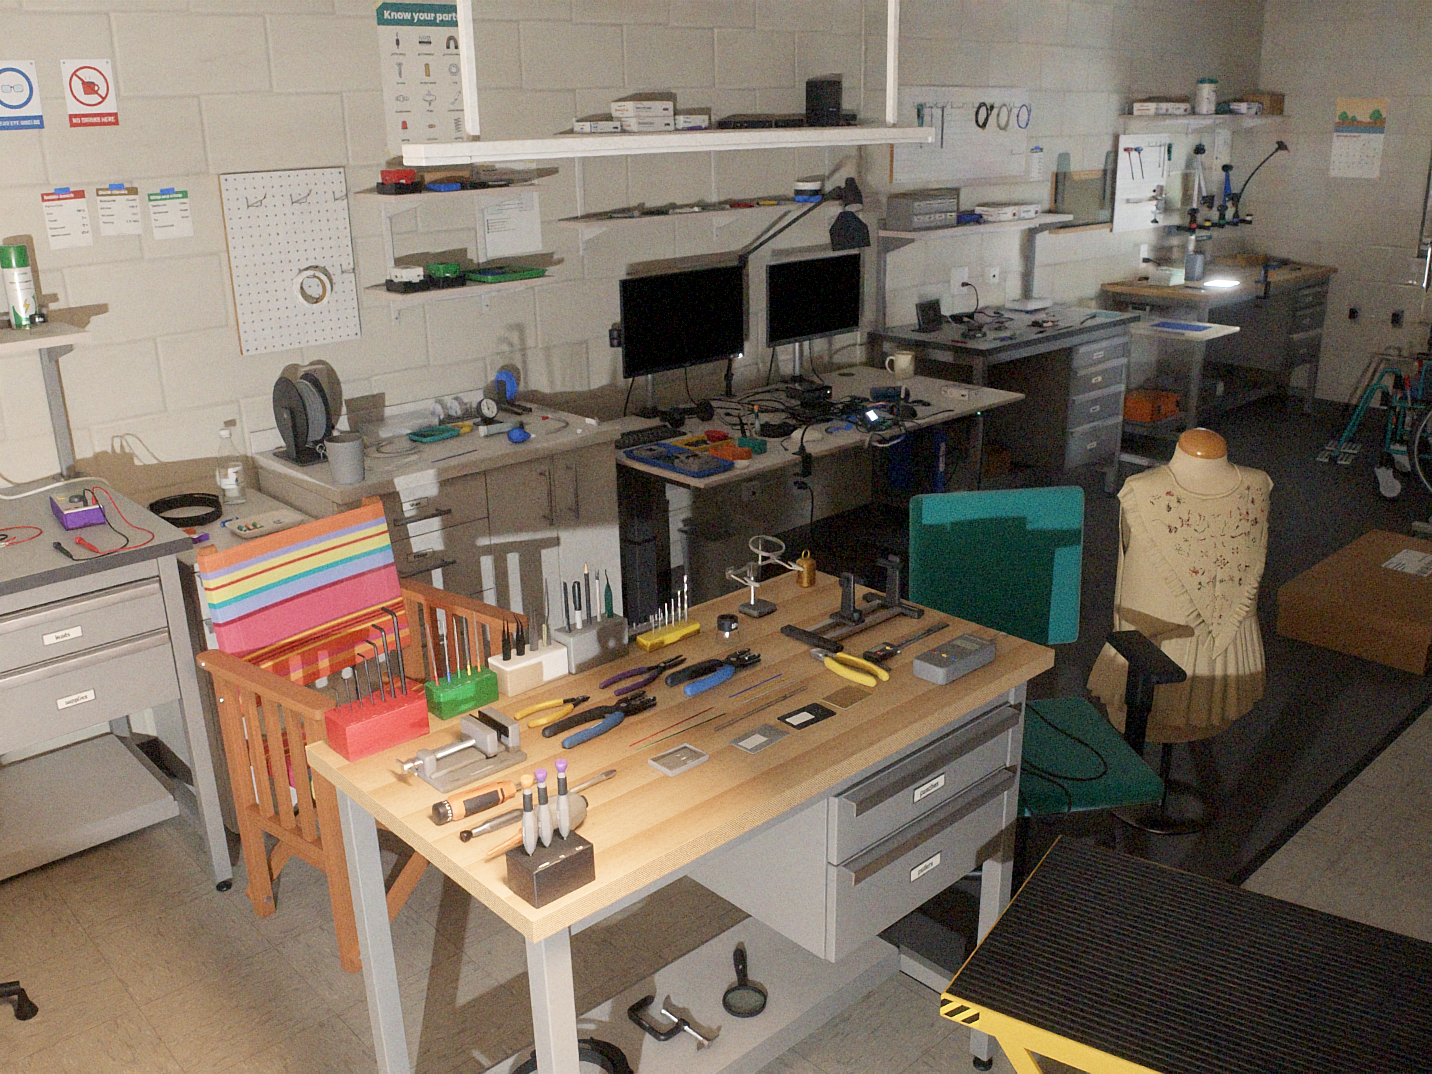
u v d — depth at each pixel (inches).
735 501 192.20
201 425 132.66
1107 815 126.26
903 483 210.35
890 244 198.66
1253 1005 62.57
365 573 115.81
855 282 185.45
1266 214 285.58
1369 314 273.87
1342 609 160.64
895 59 72.40
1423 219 261.86
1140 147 246.54
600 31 155.75
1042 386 213.34
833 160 189.82
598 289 165.04
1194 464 113.42
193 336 129.85
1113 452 224.95
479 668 75.93
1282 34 272.76
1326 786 130.37
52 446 122.56
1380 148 263.57
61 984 102.93
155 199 123.89
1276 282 254.00
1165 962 66.05
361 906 73.81
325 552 112.60
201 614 115.97
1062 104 228.07
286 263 134.04
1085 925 69.34
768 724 72.54
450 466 130.78
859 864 72.94
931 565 109.39
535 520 141.56
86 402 123.89
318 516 127.66
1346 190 271.04
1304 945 67.01
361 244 140.53
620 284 155.62
